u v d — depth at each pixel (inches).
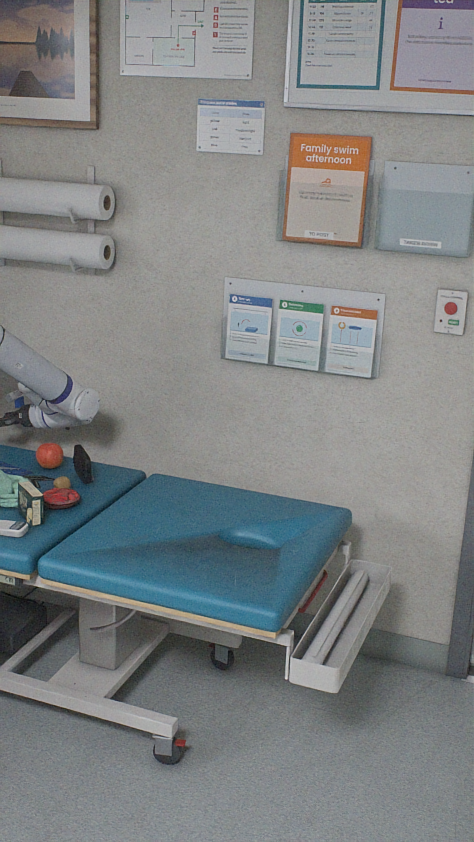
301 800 96.63
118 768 100.12
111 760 101.28
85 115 115.78
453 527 113.90
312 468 118.39
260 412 118.82
